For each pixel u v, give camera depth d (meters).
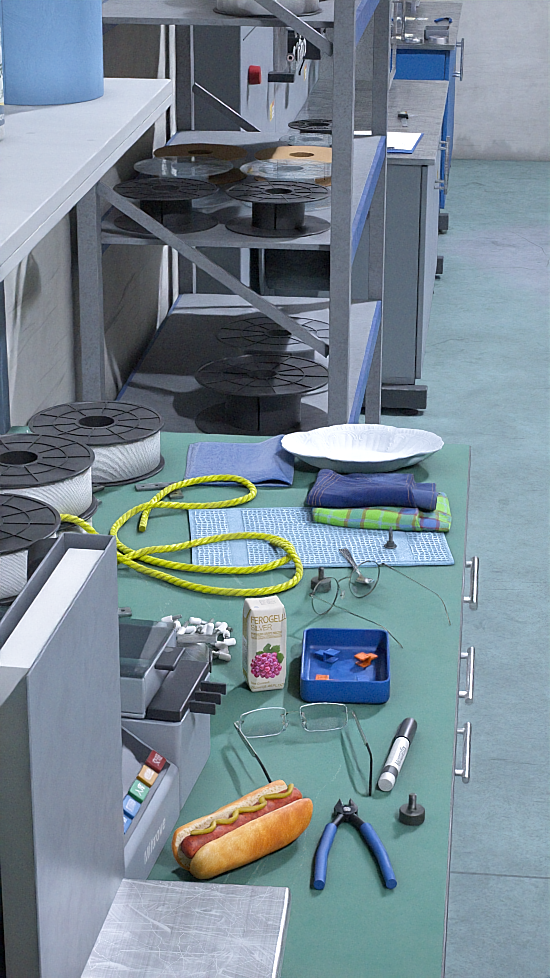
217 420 3.855
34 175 2.160
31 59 2.567
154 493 2.783
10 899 1.430
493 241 7.884
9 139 2.360
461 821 3.593
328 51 3.416
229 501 2.729
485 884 3.393
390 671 2.247
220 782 2.002
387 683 2.159
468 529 4.949
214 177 4.093
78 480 2.488
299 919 1.768
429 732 2.107
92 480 2.807
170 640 1.978
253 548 2.582
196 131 4.625
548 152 9.436
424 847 1.885
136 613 2.394
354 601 2.432
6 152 2.284
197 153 4.152
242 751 2.065
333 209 3.497
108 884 1.616
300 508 2.720
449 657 2.283
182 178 3.784
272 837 1.848
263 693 2.192
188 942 1.583
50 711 1.393
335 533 2.635
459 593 2.457
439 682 2.221
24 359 3.281
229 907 1.632
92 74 2.621
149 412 2.918
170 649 1.954
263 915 1.621
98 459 2.796
